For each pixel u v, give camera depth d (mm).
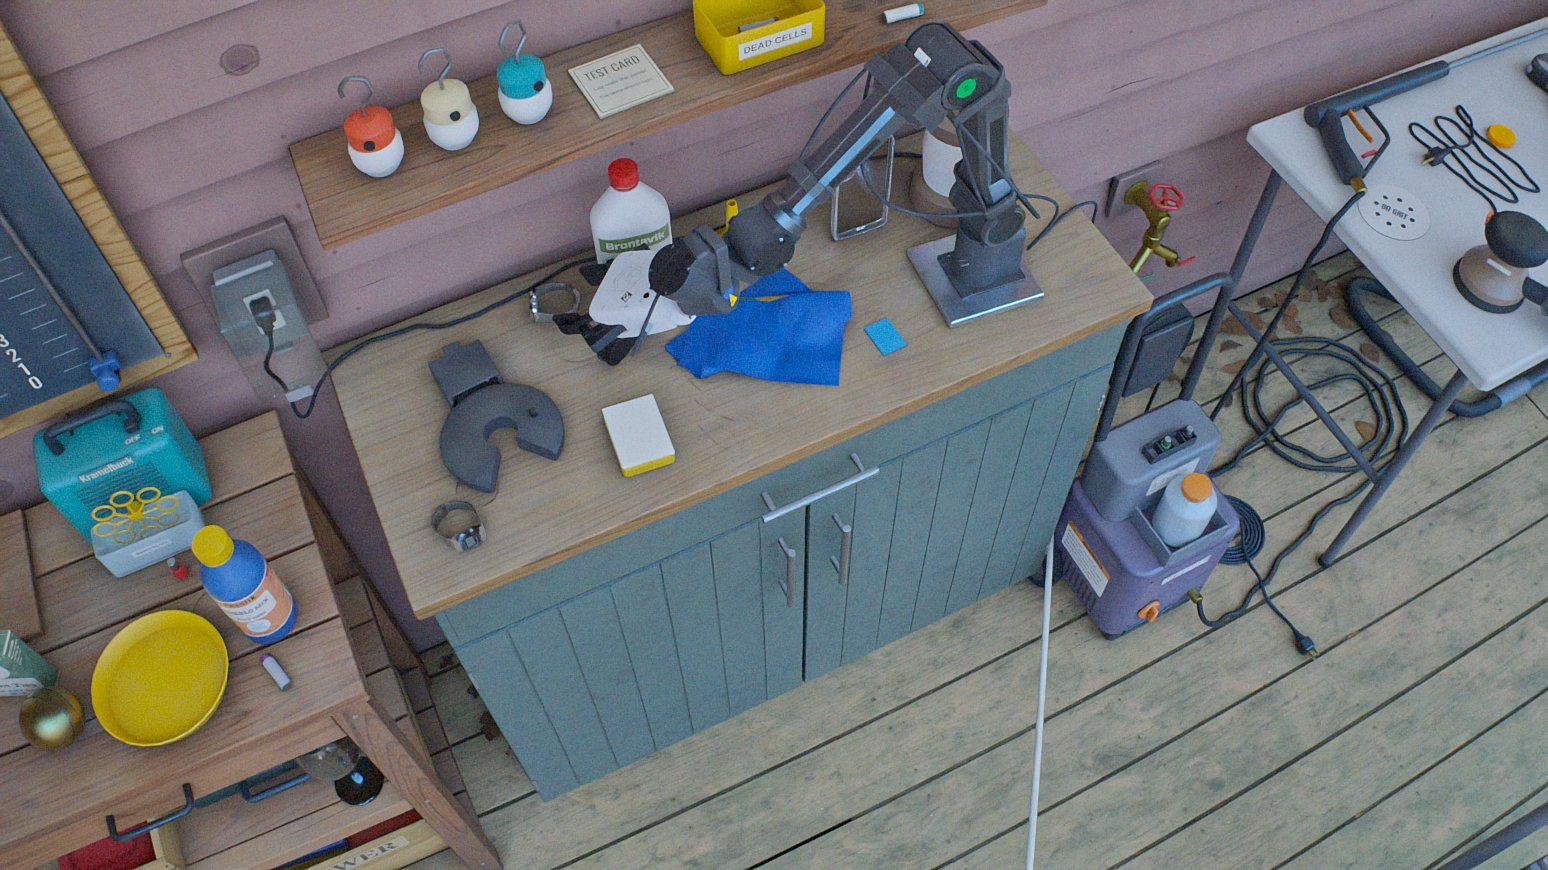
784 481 1596
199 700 1366
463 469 1472
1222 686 2298
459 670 2306
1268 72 2160
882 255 1693
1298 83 2245
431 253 1583
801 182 1330
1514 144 2074
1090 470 2122
